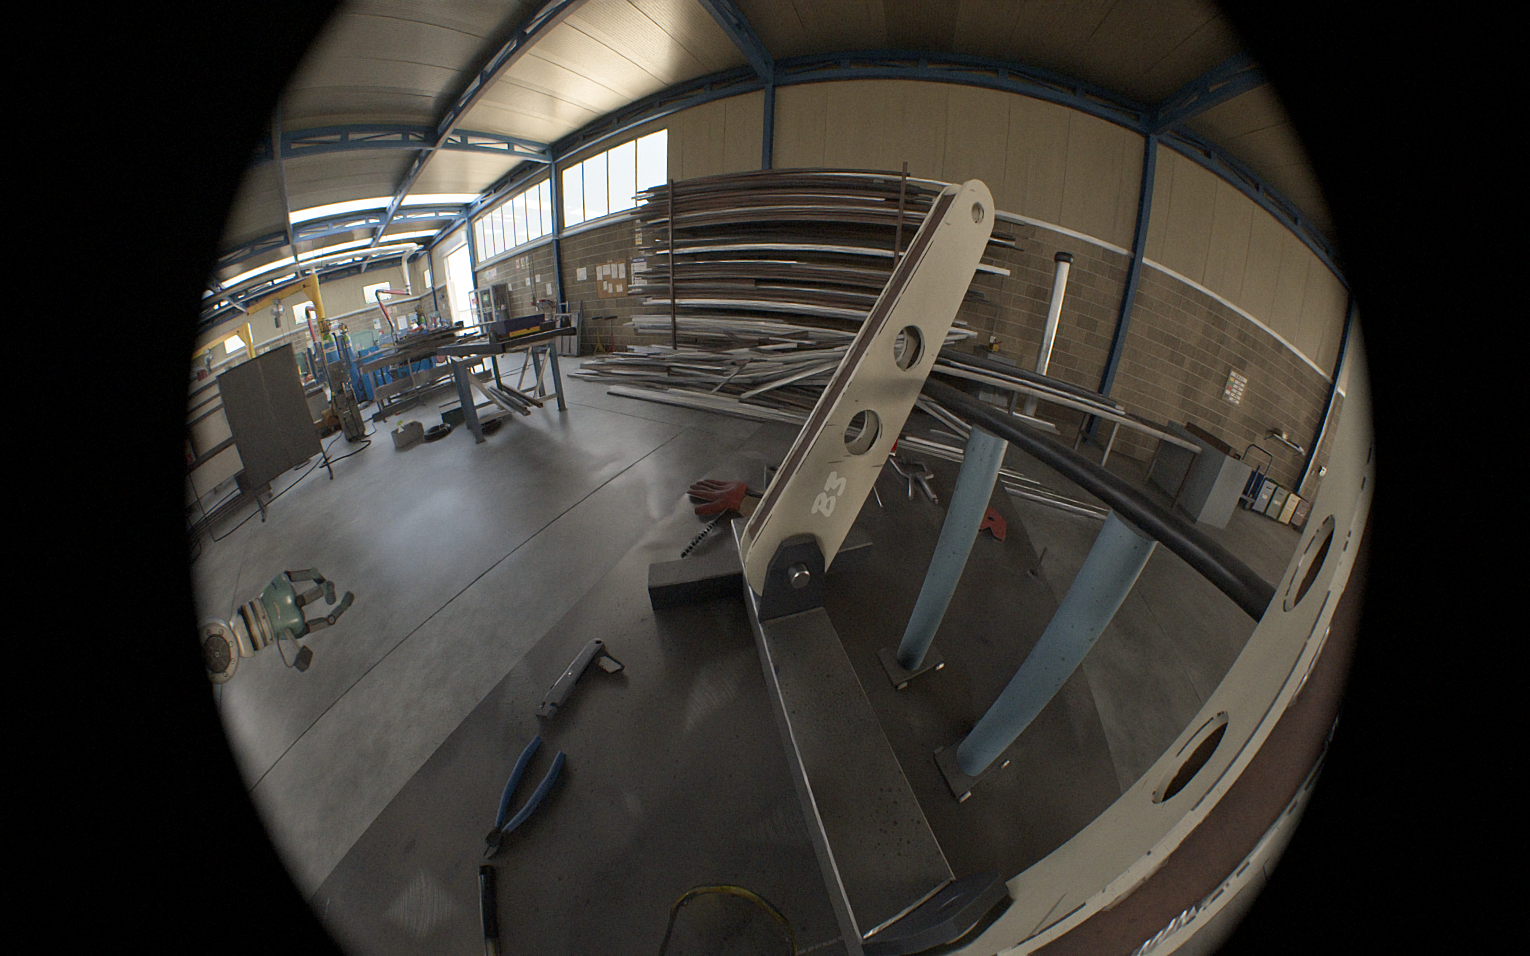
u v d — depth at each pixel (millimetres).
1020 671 286
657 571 585
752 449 1204
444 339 4630
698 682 473
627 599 594
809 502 441
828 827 263
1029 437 275
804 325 5081
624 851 268
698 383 4540
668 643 526
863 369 382
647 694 444
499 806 257
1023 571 705
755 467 1088
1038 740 374
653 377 4657
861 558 705
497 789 278
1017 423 291
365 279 8313
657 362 4778
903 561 738
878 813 273
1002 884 130
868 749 332
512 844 234
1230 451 1857
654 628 548
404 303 10659
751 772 369
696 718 424
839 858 238
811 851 292
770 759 385
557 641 490
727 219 4468
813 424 428
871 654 532
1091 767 317
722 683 476
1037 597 630
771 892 254
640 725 403
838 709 376
